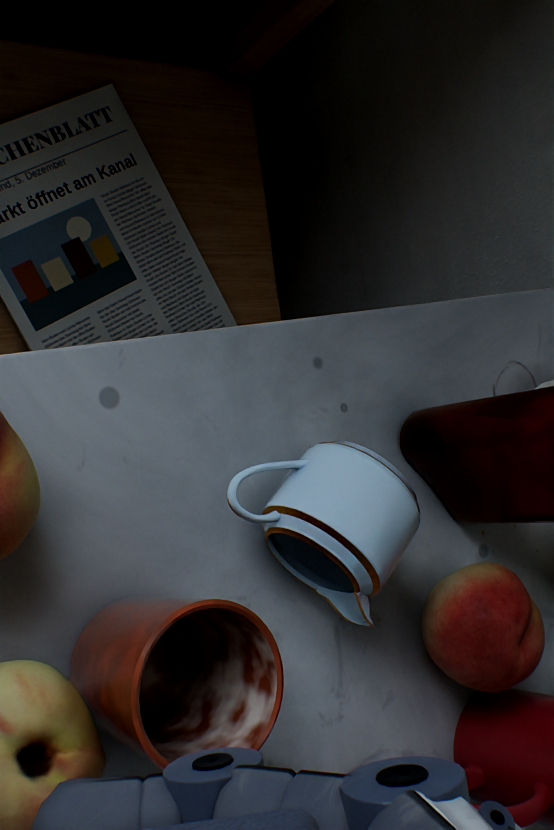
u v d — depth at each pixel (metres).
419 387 0.650
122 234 0.848
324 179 1.073
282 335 0.589
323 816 0.124
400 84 0.947
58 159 0.821
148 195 0.868
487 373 0.690
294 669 0.565
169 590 0.525
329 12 1.021
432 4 0.894
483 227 0.883
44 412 0.496
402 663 0.612
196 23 1.184
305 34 1.062
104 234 0.838
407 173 0.958
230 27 1.185
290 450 0.582
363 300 1.047
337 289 1.083
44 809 0.141
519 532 0.689
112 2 1.085
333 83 1.034
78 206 0.827
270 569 0.564
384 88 0.967
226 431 0.558
